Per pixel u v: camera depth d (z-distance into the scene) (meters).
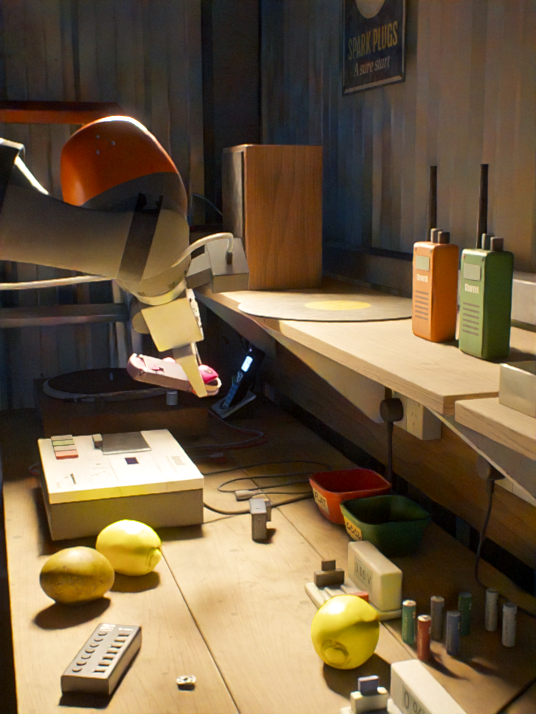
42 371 2.614
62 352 2.619
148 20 2.532
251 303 1.444
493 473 1.207
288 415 2.156
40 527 1.465
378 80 1.718
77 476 1.441
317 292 1.615
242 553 1.359
